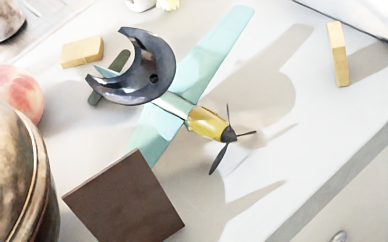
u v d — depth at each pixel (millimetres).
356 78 565
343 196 544
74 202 429
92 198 436
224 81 621
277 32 645
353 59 583
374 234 645
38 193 427
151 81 506
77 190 424
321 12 659
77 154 619
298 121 553
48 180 453
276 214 495
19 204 409
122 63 660
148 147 552
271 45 634
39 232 435
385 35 579
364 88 554
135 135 568
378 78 556
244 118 577
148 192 464
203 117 532
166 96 560
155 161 544
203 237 503
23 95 620
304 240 537
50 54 757
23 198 415
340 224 572
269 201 505
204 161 558
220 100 604
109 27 754
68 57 717
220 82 622
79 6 803
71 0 828
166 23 721
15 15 811
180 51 677
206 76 558
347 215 572
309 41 620
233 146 558
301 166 519
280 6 673
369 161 538
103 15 777
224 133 525
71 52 722
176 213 499
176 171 561
